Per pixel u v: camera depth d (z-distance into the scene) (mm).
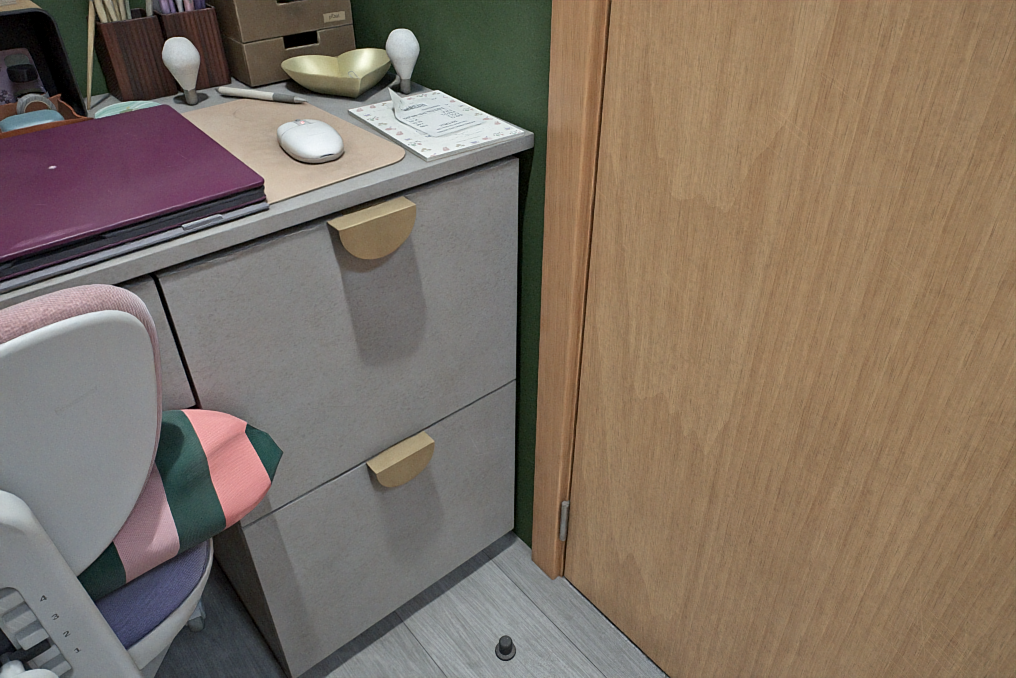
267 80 996
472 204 853
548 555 1233
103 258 610
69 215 618
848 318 637
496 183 863
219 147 738
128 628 684
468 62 910
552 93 793
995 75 483
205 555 778
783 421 740
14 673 505
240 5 929
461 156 805
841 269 625
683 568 973
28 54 882
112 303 509
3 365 448
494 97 897
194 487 646
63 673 565
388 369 888
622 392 929
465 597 1230
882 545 704
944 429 608
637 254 811
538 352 1042
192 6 935
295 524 906
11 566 471
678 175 723
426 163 787
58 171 683
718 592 934
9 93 879
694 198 718
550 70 782
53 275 592
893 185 563
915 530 668
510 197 890
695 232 734
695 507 904
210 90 985
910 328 597
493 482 1165
